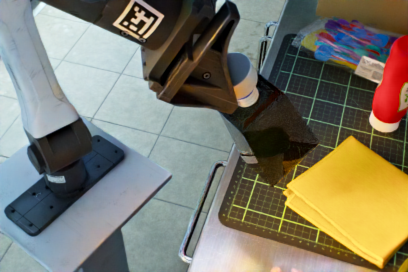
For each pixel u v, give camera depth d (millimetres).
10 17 596
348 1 968
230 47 2468
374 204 690
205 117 2144
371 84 872
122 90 2246
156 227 1777
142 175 824
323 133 793
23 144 2022
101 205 783
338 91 859
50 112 662
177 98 443
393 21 964
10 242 1725
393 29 975
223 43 405
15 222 749
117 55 2409
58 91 661
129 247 1722
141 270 1665
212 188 1895
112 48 2444
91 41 2477
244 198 706
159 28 397
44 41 2469
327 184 711
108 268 958
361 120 813
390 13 955
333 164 735
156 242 1737
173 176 1929
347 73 891
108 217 768
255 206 698
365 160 741
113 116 2137
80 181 778
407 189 707
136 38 404
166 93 424
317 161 754
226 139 2062
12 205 767
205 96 459
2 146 2012
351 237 652
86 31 2530
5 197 789
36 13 2625
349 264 645
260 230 672
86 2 372
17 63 619
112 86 2263
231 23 389
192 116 2146
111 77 2302
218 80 447
